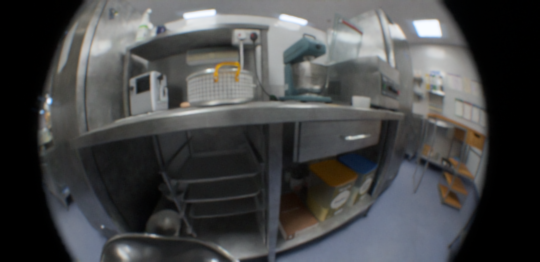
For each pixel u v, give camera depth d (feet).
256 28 2.006
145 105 1.800
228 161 1.950
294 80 2.131
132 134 0.699
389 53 1.772
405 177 3.625
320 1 3.799
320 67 1.818
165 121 0.769
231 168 1.744
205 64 2.957
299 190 3.270
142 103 1.766
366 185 2.300
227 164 1.855
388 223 2.051
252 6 4.788
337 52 3.420
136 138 2.273
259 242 1.863
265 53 2.222
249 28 1.992
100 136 0.562
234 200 1.956
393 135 1.954
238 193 1.689
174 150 3.456
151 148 2.988
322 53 1.815
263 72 2.325
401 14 1.744
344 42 2.979
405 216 1.916
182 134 3.414
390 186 3.473
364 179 2.154
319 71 1.842
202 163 1.868
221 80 1.053
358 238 2.051
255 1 4.341
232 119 0.903
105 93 1.091
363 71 1.597
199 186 1.789
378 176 2.578
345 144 1.375
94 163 0.840
